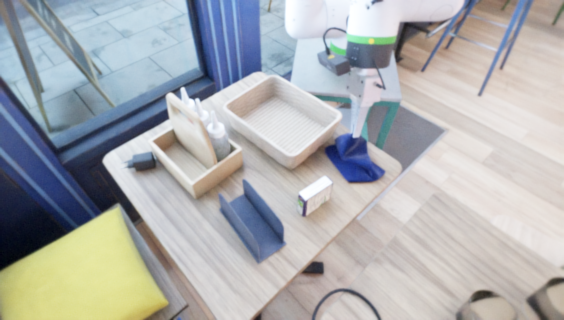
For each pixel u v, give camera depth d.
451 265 0.679
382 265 0.681
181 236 0.733
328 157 0.872
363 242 1.504
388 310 0.624
